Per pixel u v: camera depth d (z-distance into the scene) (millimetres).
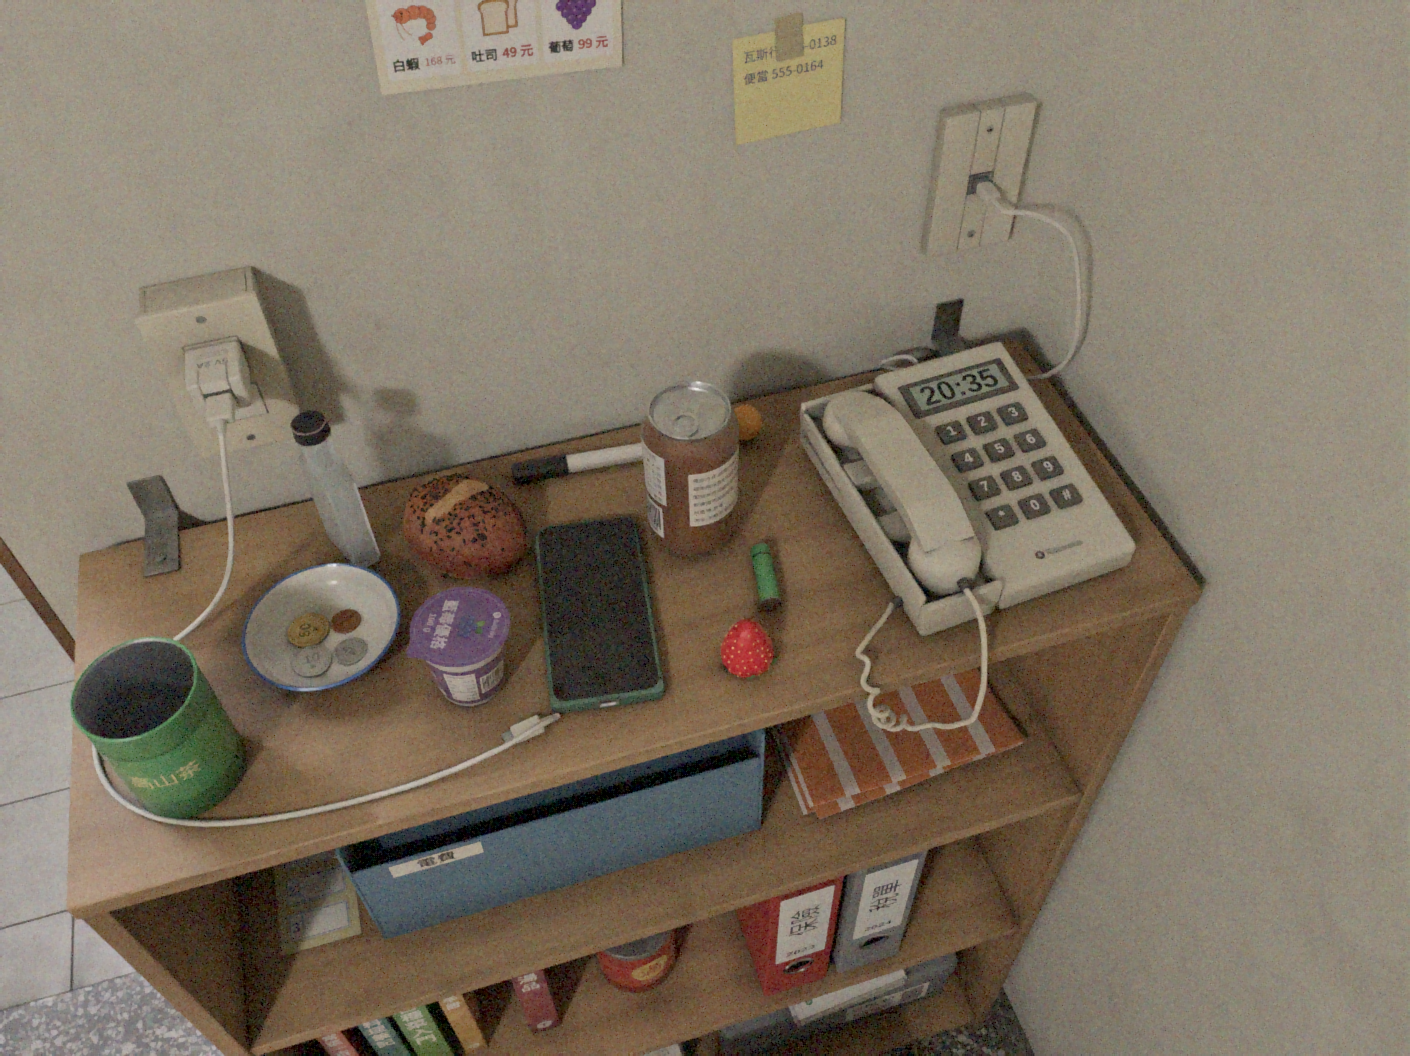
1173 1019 1075
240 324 752
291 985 960
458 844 905
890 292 956
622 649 794
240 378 736
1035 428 876
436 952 976
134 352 786
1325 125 650
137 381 803
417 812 731
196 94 676
